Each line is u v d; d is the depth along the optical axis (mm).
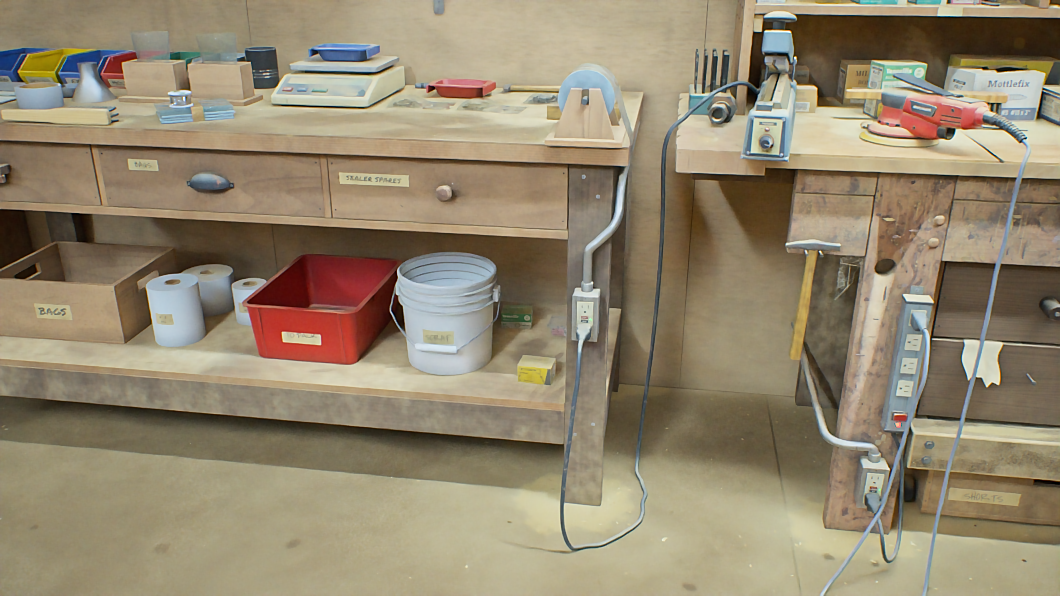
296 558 1912
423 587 1828
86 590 1819
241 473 2210
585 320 1852
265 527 2011
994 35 2126
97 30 2493
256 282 2395
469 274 2236
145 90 2156
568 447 1820
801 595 1809
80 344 2276
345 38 2389
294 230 2630
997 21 2113
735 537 1981
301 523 2024
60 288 2240
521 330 2360
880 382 1856
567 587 1829
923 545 1957
